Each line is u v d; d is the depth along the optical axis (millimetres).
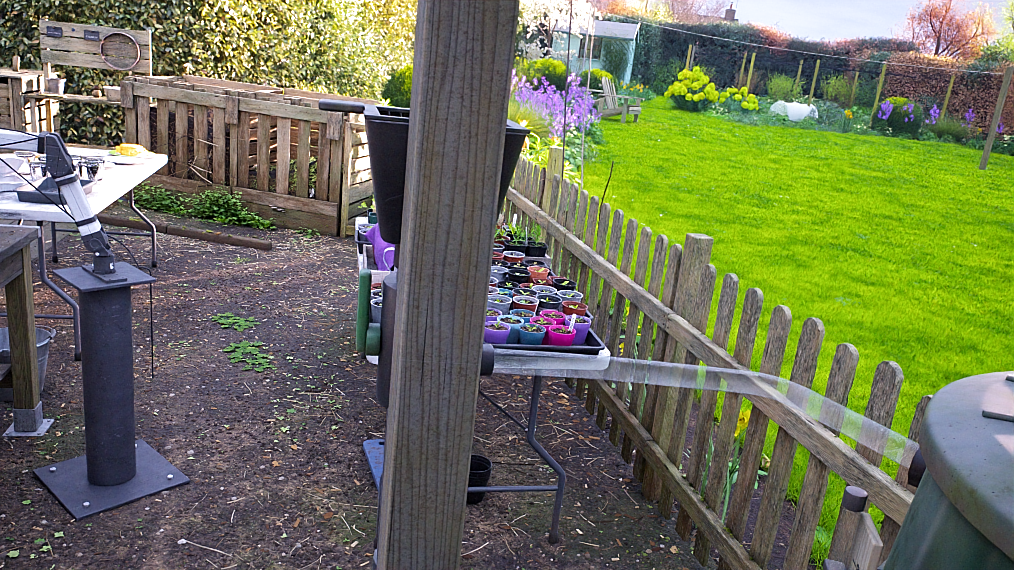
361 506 2804
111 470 2722
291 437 3233
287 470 2985
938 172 14838
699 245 2774
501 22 624
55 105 7662
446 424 721
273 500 2783
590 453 3385
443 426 721
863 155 16263
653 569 2634
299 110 6337
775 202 10306
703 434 2657
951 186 13283
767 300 6103
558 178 4316
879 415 1855
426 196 654
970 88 22193
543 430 3544
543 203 4543
